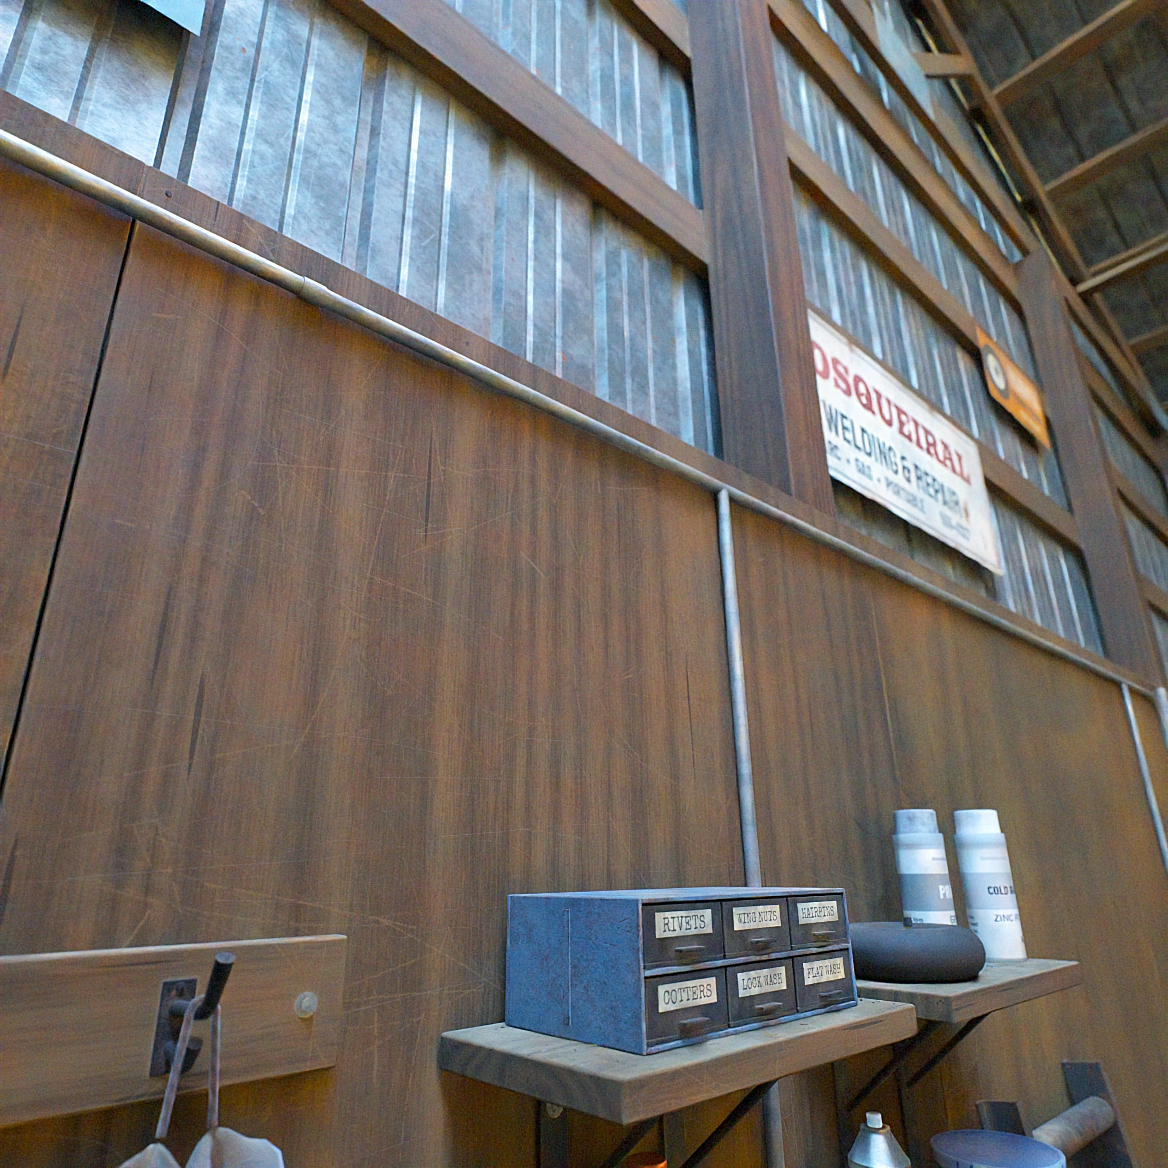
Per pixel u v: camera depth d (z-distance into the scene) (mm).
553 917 656
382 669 706
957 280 3075
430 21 1229
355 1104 595
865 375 2064
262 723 622
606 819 842
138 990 506
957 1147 973
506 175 1321
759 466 1410
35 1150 467
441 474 811
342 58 1134
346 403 755
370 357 789
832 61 2586
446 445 826
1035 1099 1339
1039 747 1797
